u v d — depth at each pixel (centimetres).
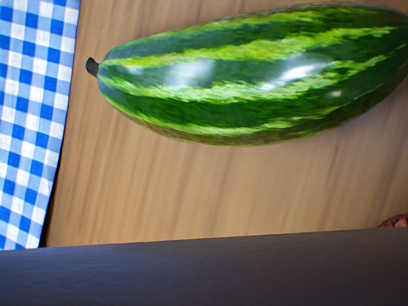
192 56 22.1
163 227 26.6
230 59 21.6
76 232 27.5
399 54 21.2
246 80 21.5
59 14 25.8
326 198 25.0
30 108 26.8
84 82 26.2
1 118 27.2
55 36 26.0
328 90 21.2
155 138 26.0
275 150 25.0
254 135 22.2
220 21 22.4
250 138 22.4
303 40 21.2
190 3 24.7
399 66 21.3
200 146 25.7
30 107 26.8
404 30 21.3
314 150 24.7
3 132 27.3
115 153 26.5
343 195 24.8
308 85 21.1
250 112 21.7
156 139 26.0
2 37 26.5
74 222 27.4
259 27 21.7
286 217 25.4
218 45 21.9
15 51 26.5
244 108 21.7
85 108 26.4
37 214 27.2
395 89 21.8
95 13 25.6
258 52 21.4
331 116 21.7
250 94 21.5
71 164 27.0
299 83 21.2
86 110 26.4
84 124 26.5
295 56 21.1
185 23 24.9
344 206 24.9
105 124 26.3
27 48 26.4
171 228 26.5
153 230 26.7
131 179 26.5
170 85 22.3
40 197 27.1
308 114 21.5
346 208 24.9
